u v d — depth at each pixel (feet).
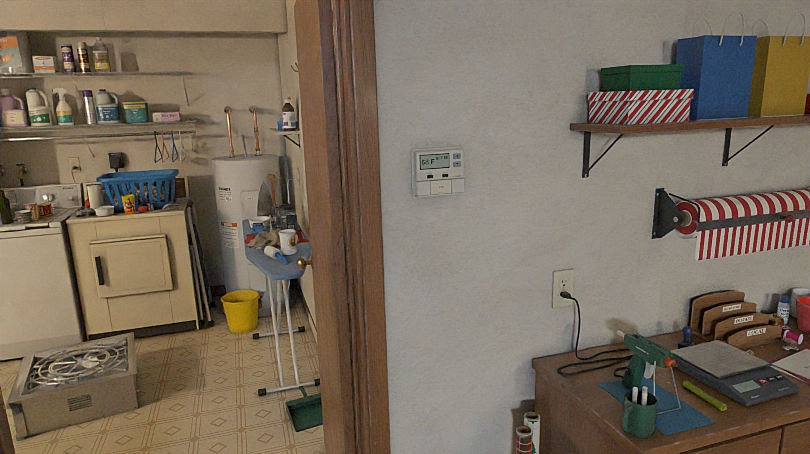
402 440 5.073
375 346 4.731
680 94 4.477
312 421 9.167
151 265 12.171
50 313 11.714
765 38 4.822
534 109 4.758
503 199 4.855
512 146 4.769
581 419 4.648
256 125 13.633
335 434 6.315
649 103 4.402
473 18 4.415
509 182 4.837
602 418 4.288
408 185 4.551
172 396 10.108
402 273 4.707
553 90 4.775
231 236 13.431
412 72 4.356
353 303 4.808
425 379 5.008
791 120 4.783
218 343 12.303
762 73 4.867
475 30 4.441
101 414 9.459
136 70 13.546
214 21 11.491
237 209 13.211
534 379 5.393
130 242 11.943
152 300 12.460
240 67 14.262
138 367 11.278
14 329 11.567
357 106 4.237
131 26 11.049
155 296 12.461
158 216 12.116
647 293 5.603
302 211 12.599
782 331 5.682
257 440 8.707
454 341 5.016
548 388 5.128
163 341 12.495
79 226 11.673
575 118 4.903
